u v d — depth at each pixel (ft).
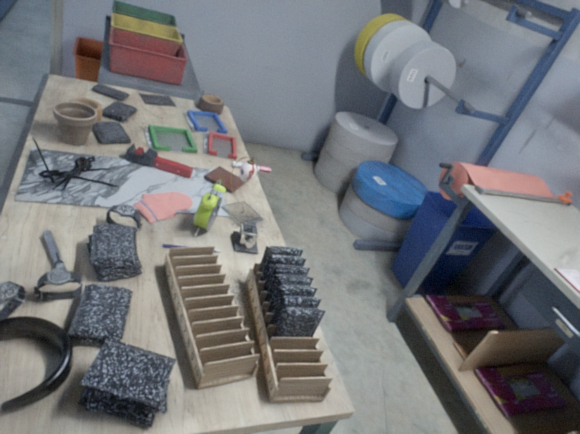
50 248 2.968
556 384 6.588
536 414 5.955
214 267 3.117
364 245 8.971
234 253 3.616
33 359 2.367
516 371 6.410
